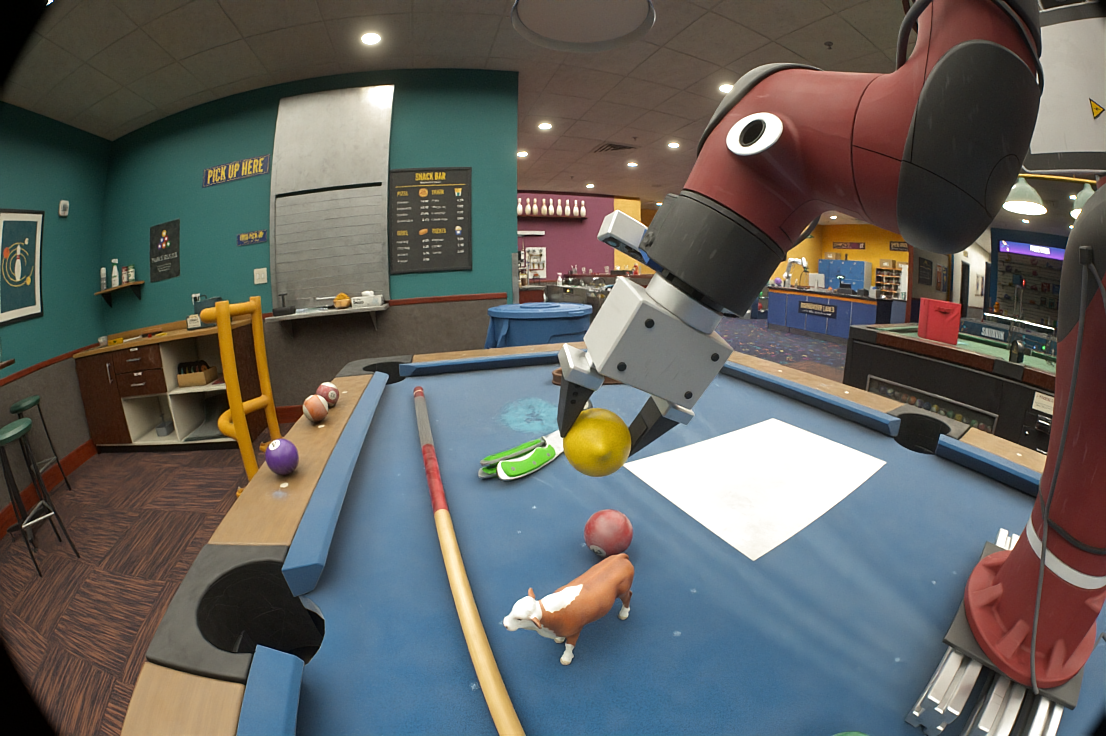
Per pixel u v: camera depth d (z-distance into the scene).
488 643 0.284
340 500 0.447
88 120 0.841
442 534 0.430
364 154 2.484
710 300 0.242
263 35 1.383
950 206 0.099
